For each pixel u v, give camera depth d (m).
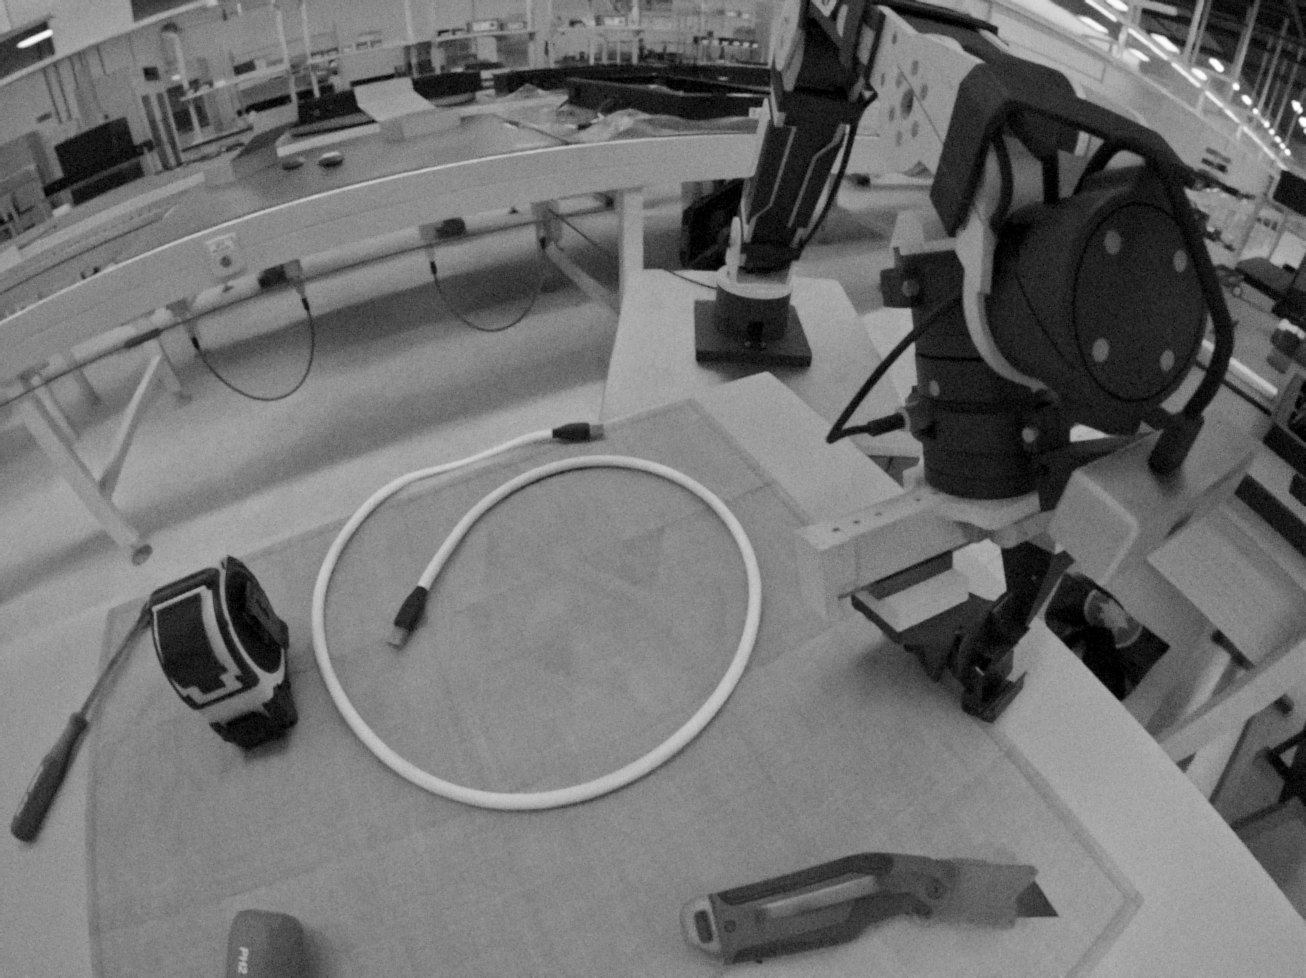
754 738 0.245
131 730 0.209
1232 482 0.131
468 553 0.318
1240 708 0.434
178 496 1.370
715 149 1.341
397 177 1.008
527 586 0.303
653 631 0.286
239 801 0.198
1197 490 0.117
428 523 0.333
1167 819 0.198
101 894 0.144
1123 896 0.175
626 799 0.222
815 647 0.281
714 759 0.237
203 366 1.930
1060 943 0.165
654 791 0.226
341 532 0.315
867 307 2.349
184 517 1.311
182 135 5.428
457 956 0.168
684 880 0.198
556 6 7.603
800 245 0.545
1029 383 0.159
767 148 0.411
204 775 0.202
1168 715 0.973
